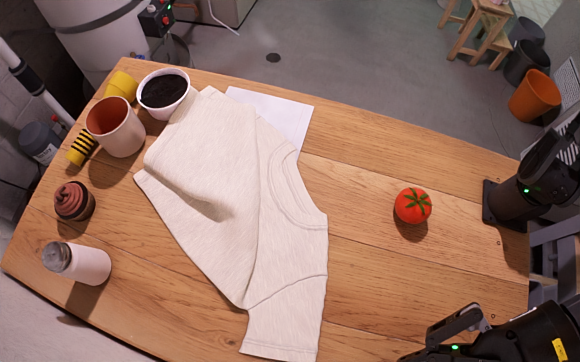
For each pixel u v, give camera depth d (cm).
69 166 46.9
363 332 37.4
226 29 185.6
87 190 42.1
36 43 114.8
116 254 41.0
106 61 114.8
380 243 42.6
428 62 178.0
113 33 104.7
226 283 38.4
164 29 115.6
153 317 37.5
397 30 190.5
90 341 32.3
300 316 37.7
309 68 171.0
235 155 45.8
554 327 17.0
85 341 31.5
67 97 147.2
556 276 120.3
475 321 21.4
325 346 36.6
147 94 48.8
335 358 35.9
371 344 36.7
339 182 46.6
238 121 48.3
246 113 48.4
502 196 40.8
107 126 47.5
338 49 179.0
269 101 52.7
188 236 42.0
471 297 39.0
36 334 25.7
